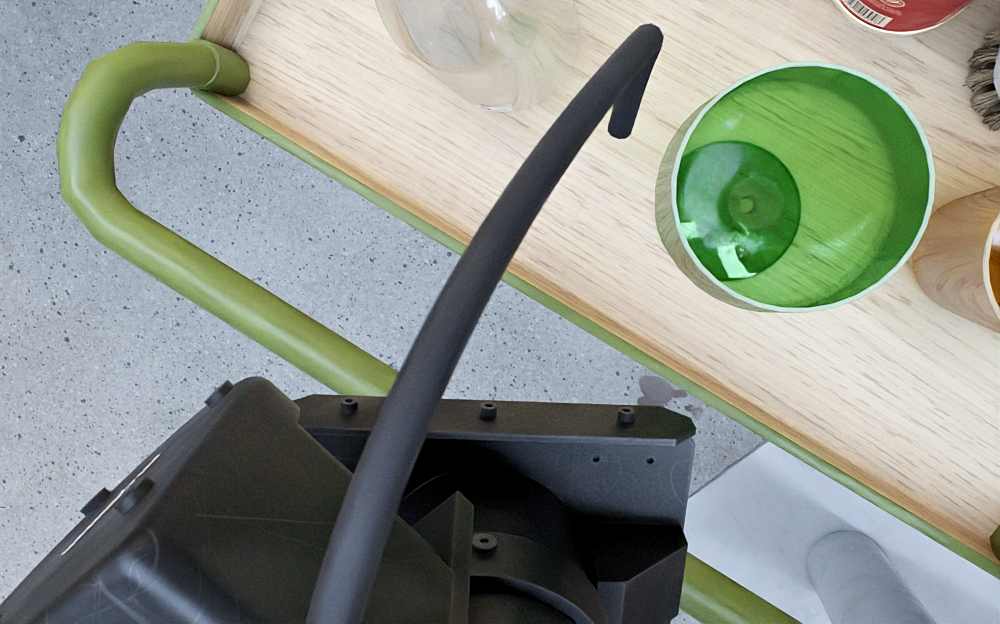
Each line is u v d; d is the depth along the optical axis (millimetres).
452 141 397
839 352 376
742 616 297
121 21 1361
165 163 1373
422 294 1320
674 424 208
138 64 337
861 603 1013
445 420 203
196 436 117
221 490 99
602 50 381
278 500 108
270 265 1359
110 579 84
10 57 1401
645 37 101
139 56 338
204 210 1369
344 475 126
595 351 1282
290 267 1353
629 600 196
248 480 105
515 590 163
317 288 1349
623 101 123
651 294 388
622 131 128
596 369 1284
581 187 389
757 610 300
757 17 368
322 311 1352
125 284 1407
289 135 400
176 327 1399
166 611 85
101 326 1423
